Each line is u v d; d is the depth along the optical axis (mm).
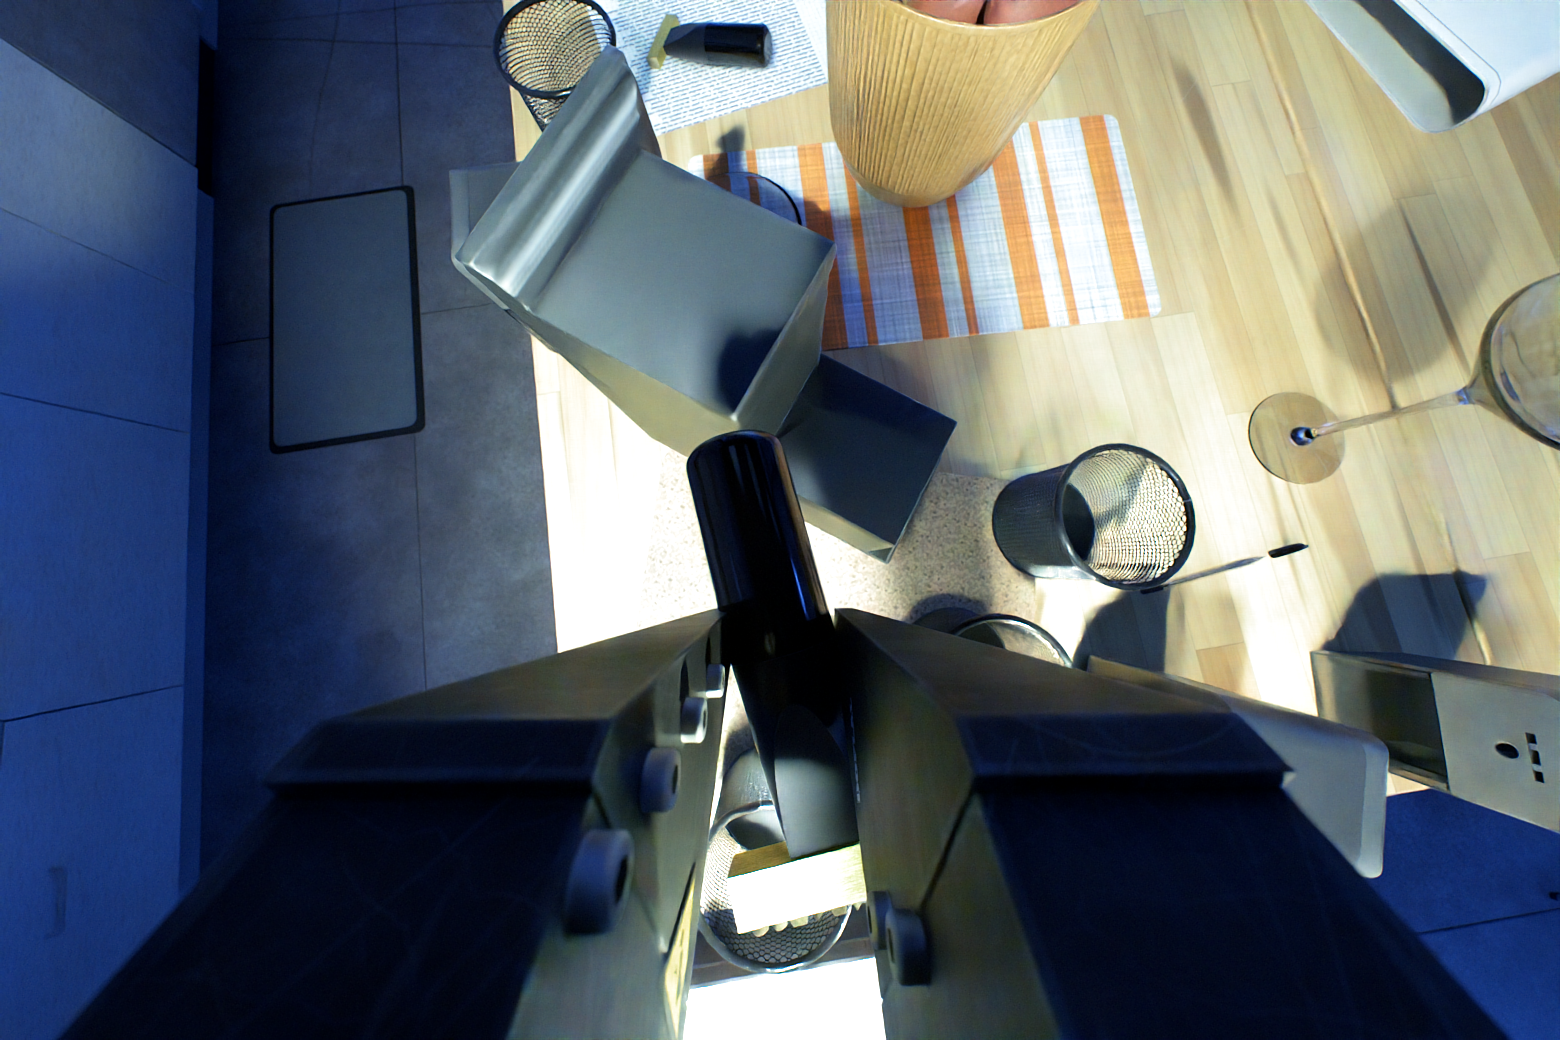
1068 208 419
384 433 1399
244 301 1471
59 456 1055
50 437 1046
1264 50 447
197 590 1324
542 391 400
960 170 362
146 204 1284
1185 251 414
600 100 172
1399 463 385
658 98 441
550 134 167
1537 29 393
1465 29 396
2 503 967
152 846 1102
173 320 1302
